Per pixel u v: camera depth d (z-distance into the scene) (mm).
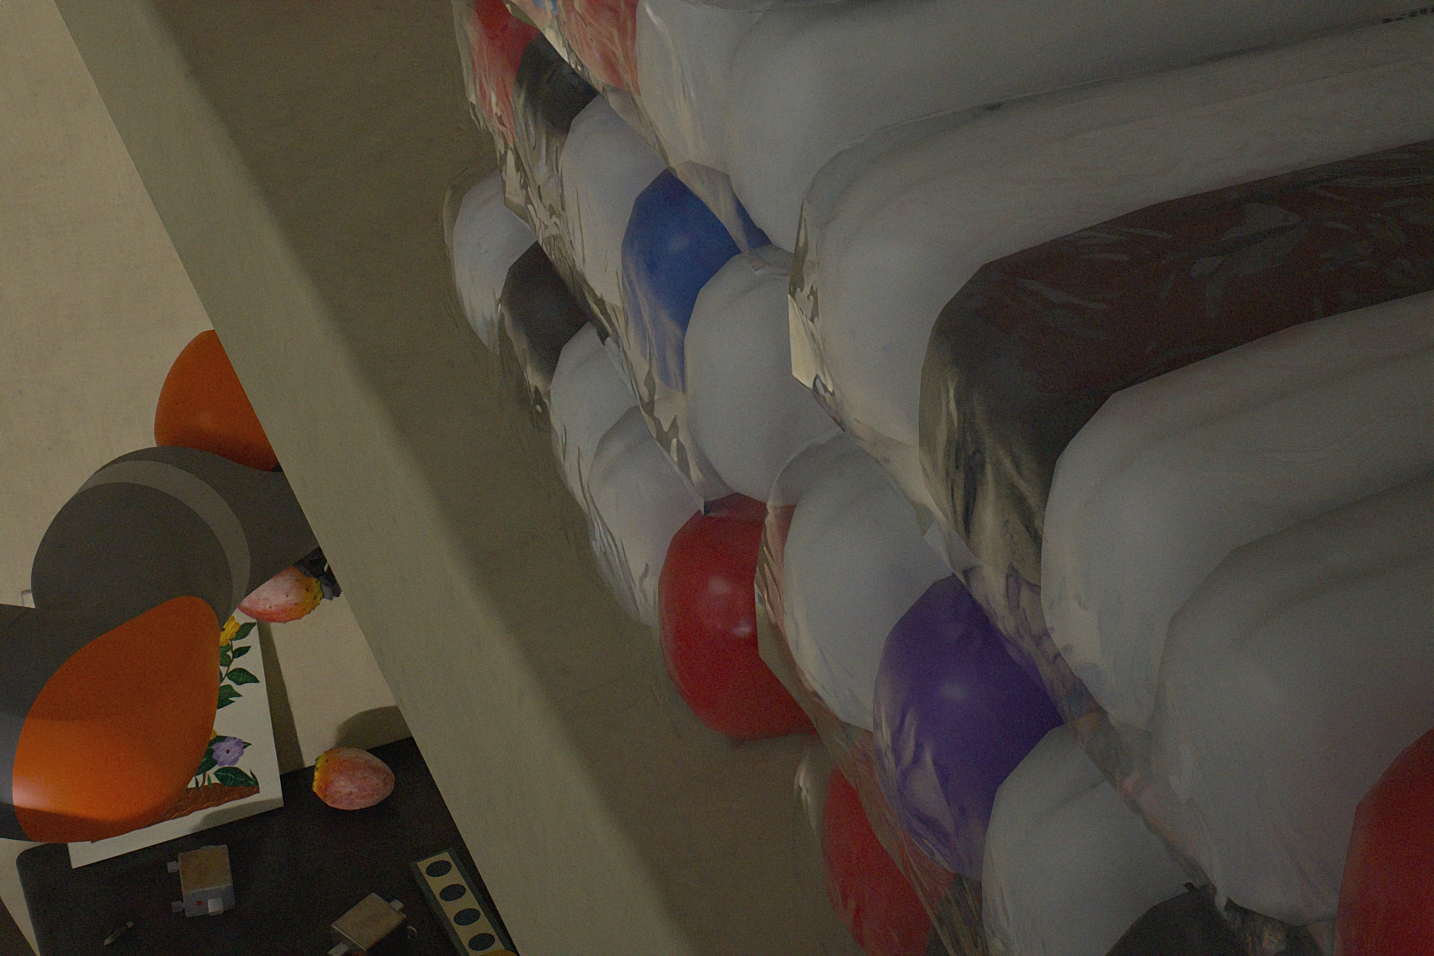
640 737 506
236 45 775
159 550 1681
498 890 576
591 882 498
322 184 700
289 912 2318
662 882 472
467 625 553
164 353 2233
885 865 425
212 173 741
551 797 514
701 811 487
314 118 733
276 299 687
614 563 515
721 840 481
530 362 569
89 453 2248
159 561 1670
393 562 612
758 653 481
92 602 1643
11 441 2215
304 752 2474
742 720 489
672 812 488
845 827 431
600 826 488
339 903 2325
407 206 688
